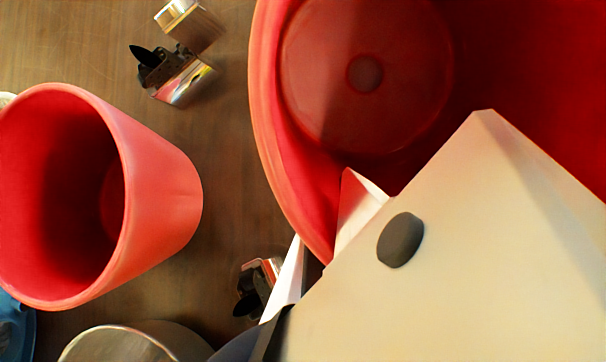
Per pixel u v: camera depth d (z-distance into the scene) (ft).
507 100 0.521
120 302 1.013
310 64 0.574
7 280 0.721
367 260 0.181
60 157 0.889
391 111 0.610
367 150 0.620
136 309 1.000
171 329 0.859
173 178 0.809
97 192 1.003
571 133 0.433
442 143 0.594
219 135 0.963
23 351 1.075
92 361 0.915
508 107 0.519
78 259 0.877
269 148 0.296
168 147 0.864
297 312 0.214
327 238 0.334
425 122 0.624
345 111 0.598
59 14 1.112
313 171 0.469
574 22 0.407
